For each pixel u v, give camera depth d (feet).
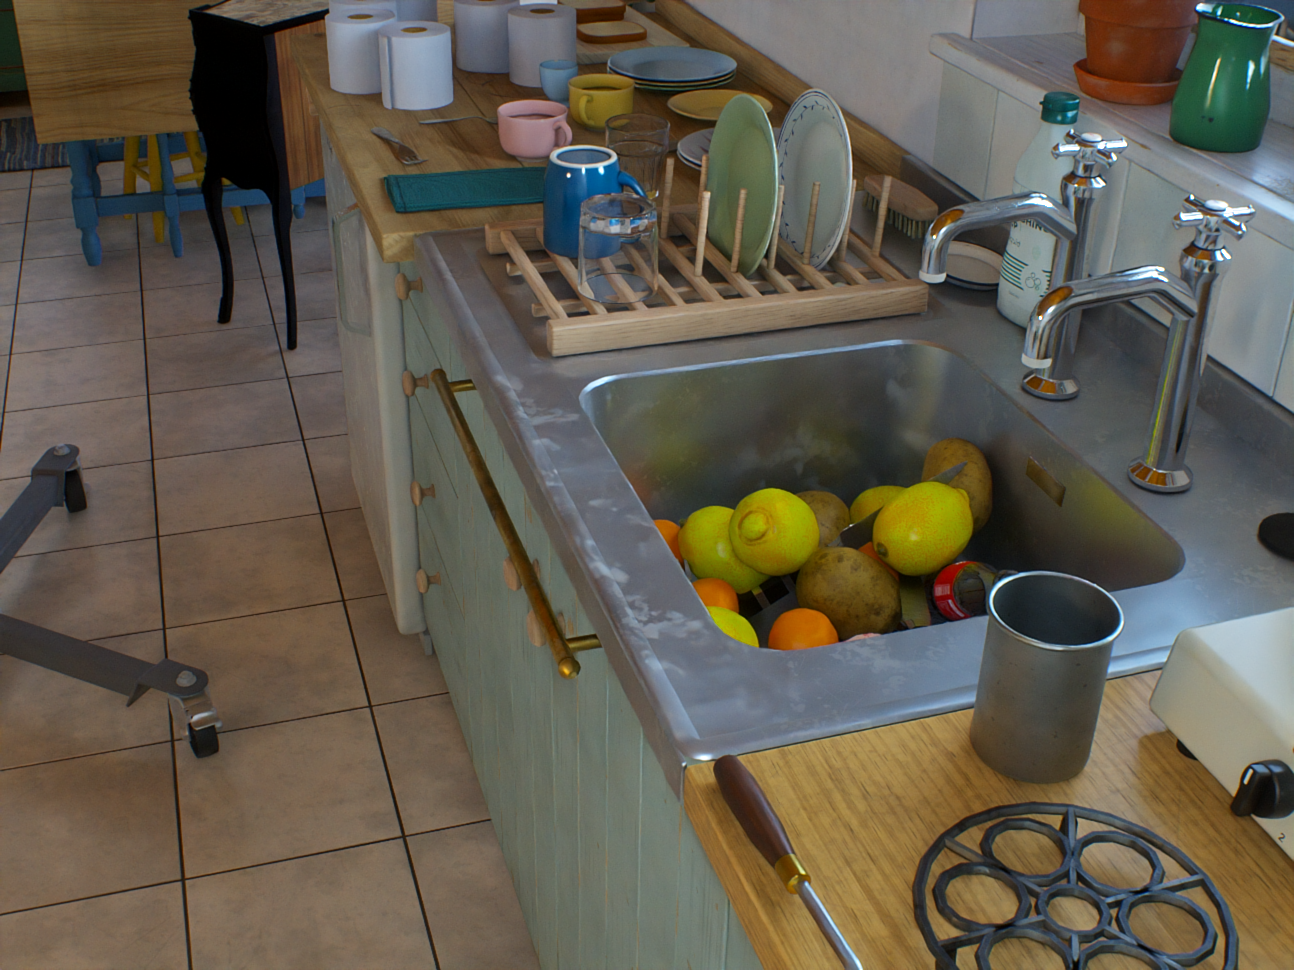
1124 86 4.640
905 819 2.848
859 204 5.822
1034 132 5.054
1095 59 4.709
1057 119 4.505
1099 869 2.736
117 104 11.969
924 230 5.528
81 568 8.741
